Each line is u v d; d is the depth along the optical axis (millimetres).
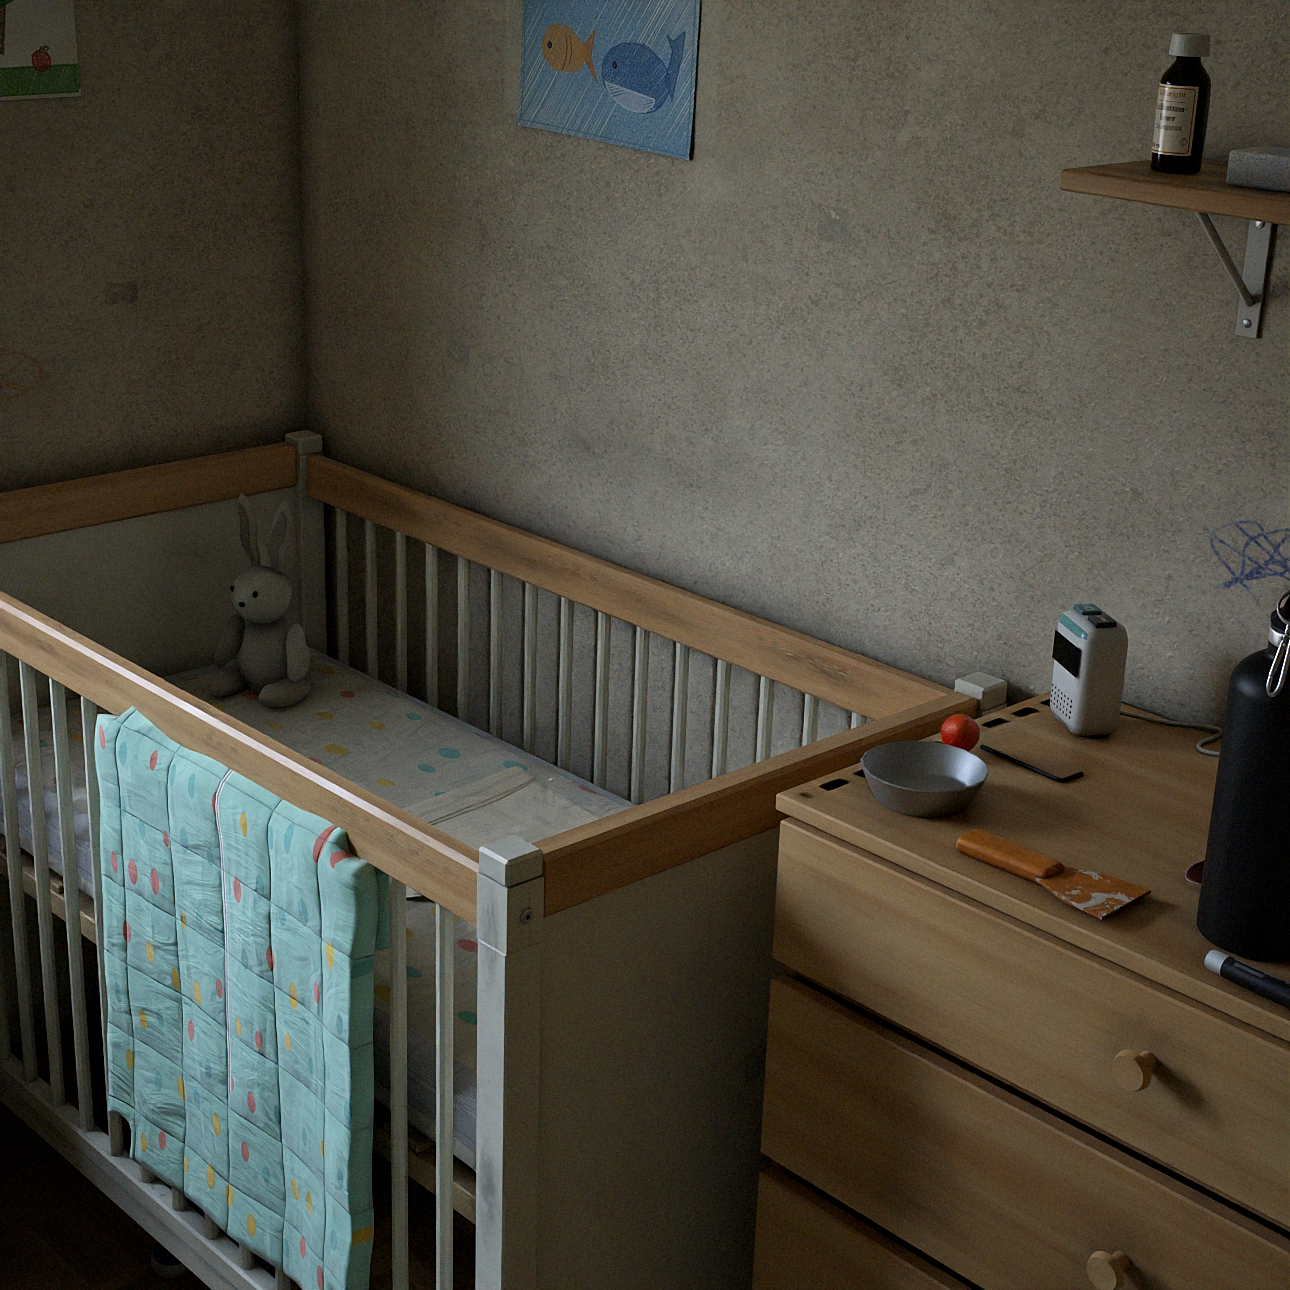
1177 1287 1586
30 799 2397
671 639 2463
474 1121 1917
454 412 2749
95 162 2676
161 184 2748
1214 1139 1531
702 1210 2049
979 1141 1707
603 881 1804
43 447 2737
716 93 2283
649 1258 2011
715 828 1888
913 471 2191
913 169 2106
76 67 2619
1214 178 1737
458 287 2687
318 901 1920
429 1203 2743
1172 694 2012
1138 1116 1579
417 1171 2001
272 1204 2132
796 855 1794
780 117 2222
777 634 2329
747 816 1915
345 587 2966
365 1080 1945
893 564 2240
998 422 2096
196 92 2746
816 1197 1888
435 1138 1965
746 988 1998
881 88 2114
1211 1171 1539
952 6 2029
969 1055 1694
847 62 2139
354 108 2768
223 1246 2290
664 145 2354
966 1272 1750
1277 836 1515
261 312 2908
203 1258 2309
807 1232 1890
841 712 2344
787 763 1946
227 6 2742
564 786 2541
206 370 2873
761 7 2209
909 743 1848
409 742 2663
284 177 2873
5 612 2328
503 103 2546
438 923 1829
